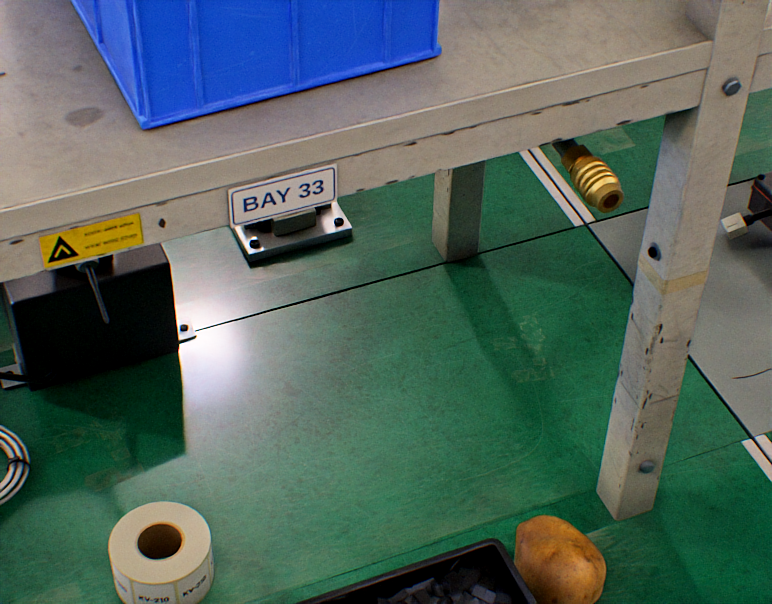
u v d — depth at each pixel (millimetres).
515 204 1631
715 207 1076
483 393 1427
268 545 1291
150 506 1259
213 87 885
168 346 1435
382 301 1516
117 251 881
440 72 933
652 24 978
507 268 1557
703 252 1107
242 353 1459
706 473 1359
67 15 971
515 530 1307
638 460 1264
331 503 1326
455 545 1294
